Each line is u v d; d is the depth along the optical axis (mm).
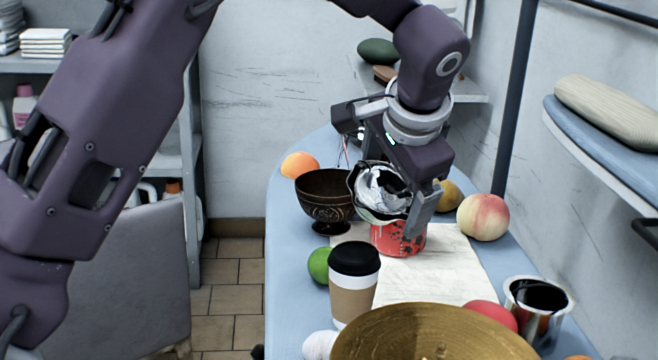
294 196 1136
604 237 1329
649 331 1173
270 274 898
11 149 387
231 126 2619
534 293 787
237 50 2487
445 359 607
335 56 2531
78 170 365
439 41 541
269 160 2699
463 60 571
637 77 1209
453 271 917
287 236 998
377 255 739
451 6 1895
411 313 673
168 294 1615
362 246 761
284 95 2582
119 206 399
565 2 1501
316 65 2540
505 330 652
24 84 2248
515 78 1236
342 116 614
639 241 1204
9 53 2137
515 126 1280
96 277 1453
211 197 2750
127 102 369
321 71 2552
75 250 389
